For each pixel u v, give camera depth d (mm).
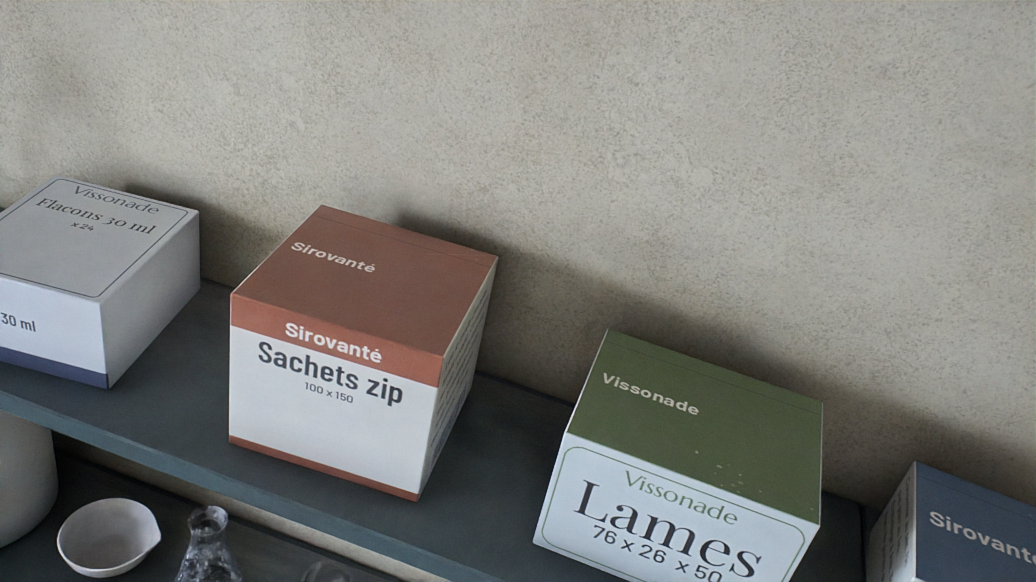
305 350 633
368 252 698
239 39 735
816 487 616
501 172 727
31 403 700
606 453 610
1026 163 609
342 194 784
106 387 724
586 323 779
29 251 713
